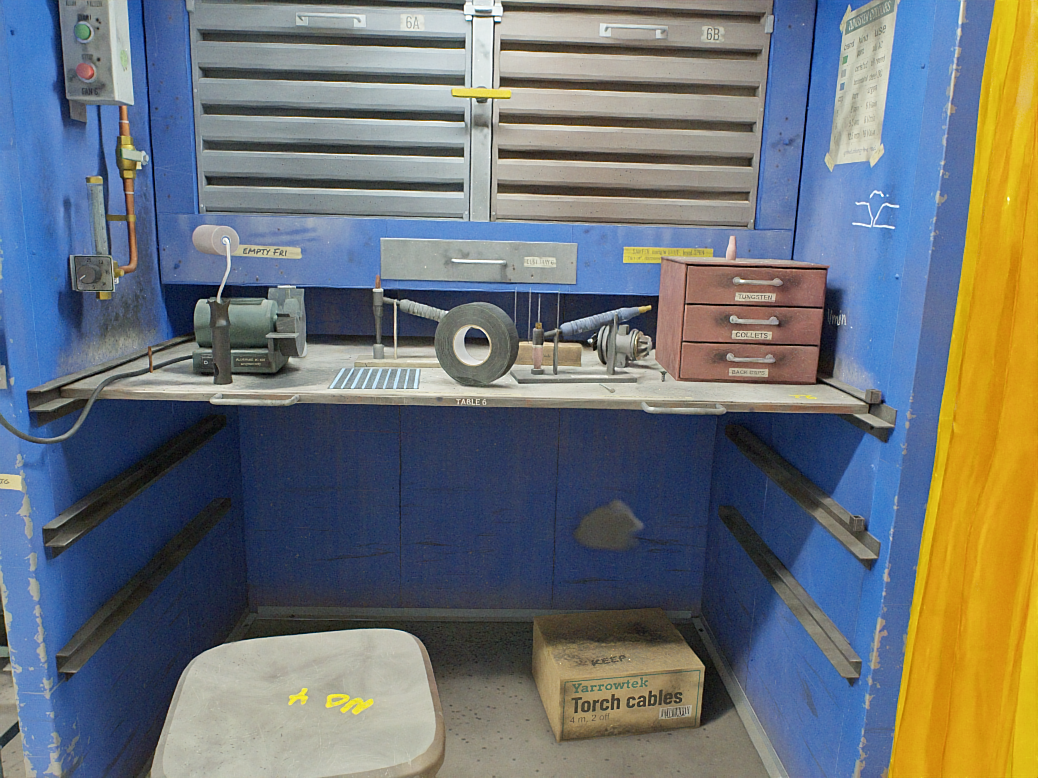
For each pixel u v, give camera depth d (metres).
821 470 1.543
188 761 0.834
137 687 1.608
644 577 2.370
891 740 1.343
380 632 1.111
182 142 1.614
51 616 1.277
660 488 2.309
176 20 1.563
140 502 1.609
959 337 1.951
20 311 1.177
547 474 2.289
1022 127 7.542
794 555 1.670
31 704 1.277
